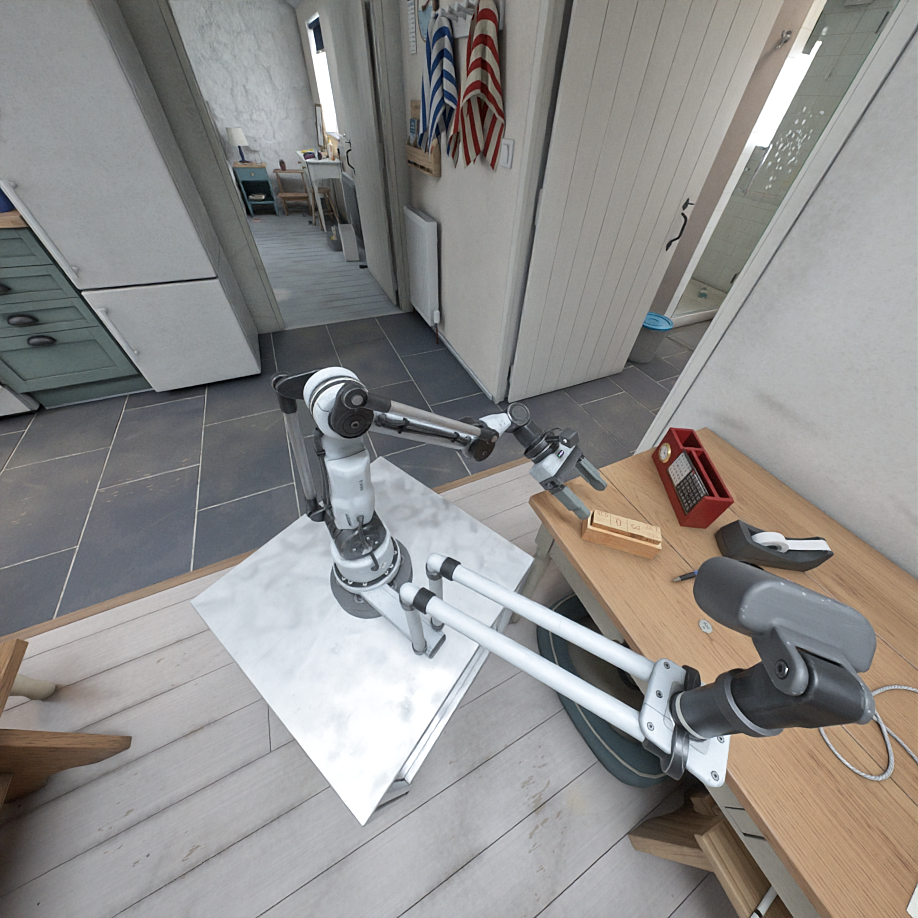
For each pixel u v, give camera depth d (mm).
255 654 601
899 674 527
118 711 1000
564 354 2052
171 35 1576
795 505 751
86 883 785
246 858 824
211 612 644
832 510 743
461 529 799
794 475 788
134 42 1546
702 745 252
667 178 1559
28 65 1135
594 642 312
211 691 1045
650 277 1939
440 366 2390
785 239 690
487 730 1017
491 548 769
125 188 1402
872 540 697
